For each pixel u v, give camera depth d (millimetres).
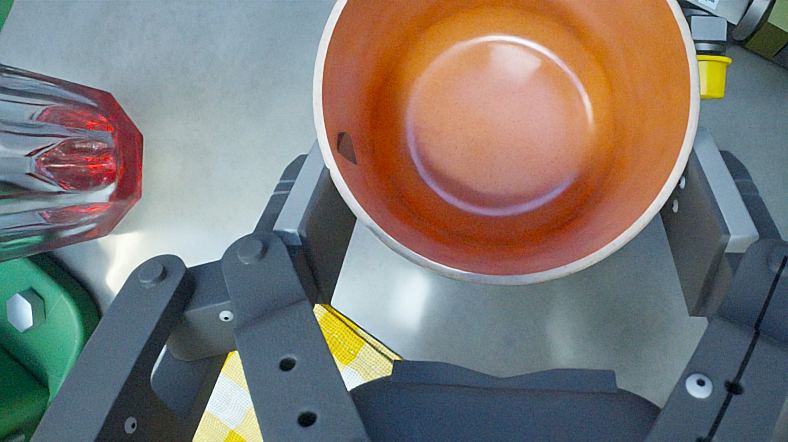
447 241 152
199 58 197
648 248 176
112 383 77
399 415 68
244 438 212
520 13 165
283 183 117
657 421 55
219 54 195
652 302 178
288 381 67
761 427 52
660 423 55
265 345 72
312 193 105
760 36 142
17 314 205
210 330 97
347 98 131
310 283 105
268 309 83
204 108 199
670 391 181
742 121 164
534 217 179
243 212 202
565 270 104
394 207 147
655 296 178
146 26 199
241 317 83
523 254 136
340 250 119
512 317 188
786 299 69
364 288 197
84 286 222
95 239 217
